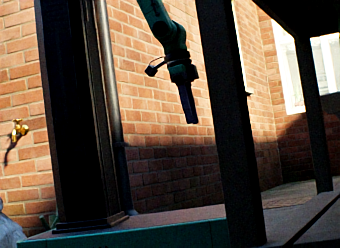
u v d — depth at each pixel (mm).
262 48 7443
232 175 858
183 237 1087
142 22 3923
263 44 7443
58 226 1214
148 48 3944
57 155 1227
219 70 870
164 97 4071
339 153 7073
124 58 3575
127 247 1097
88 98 1245
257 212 851
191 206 4216
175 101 4255
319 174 1719
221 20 871
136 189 3432
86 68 1253
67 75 1236
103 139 1305
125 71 3556
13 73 3324
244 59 6440
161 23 1495
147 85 3831
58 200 1235
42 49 1253
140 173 3526
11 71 3330
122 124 3401
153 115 3845
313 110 1731
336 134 7092
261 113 6773
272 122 7264
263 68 7303
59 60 1240
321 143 1720
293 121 7286
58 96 1235
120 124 3201
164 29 1492
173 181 3986
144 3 1513
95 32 1381
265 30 7438
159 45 4144
